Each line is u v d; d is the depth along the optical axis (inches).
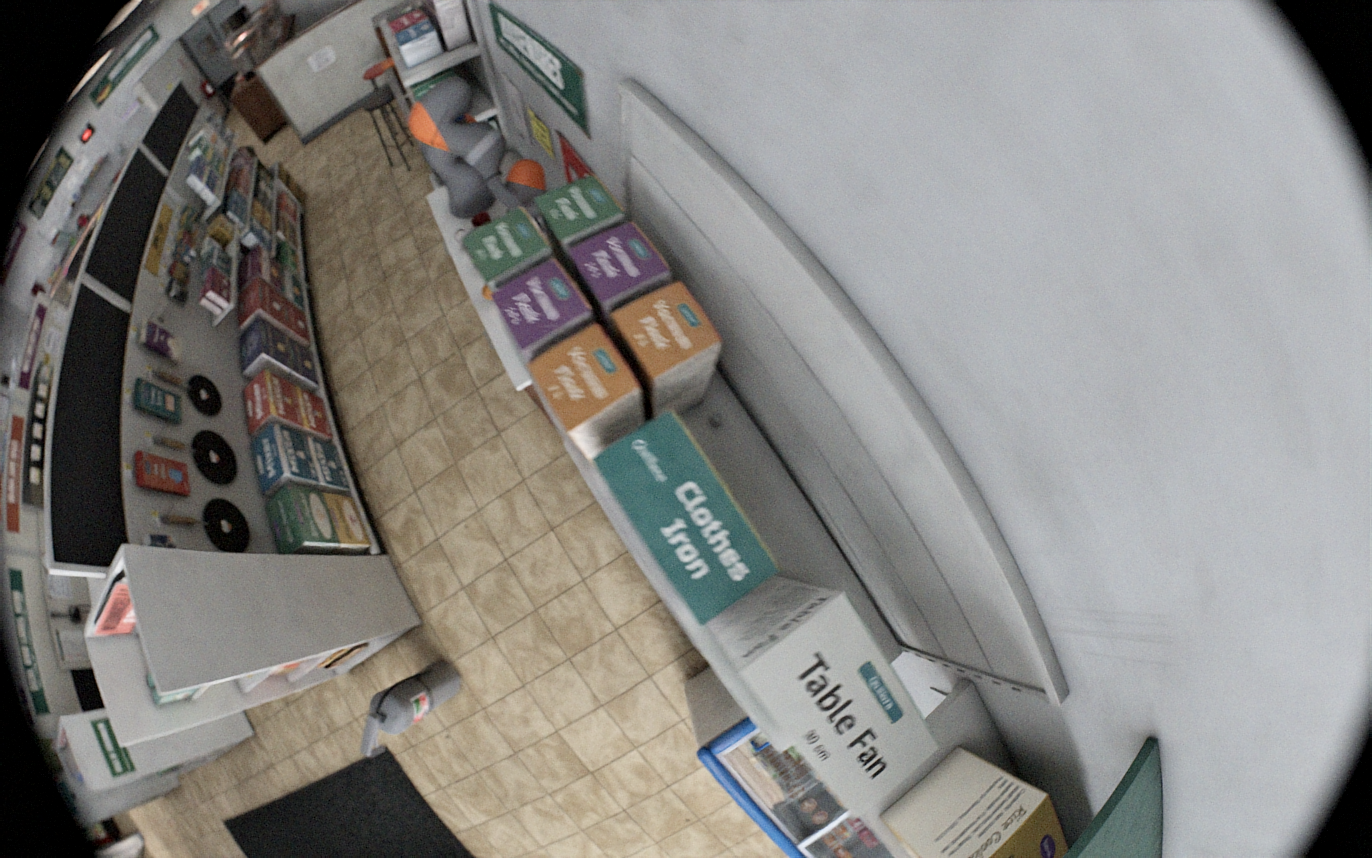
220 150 42.75
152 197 25.21
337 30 67.19
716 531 22.90
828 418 26.03
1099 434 10.52
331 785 59.86
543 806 68.91
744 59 14.16
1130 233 6.50
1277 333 3.32
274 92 68.07
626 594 81.85
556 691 75.75
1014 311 11.68
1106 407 9.86
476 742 70.58
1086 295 8.84
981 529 17.53
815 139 14.60
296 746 60.57
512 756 71.00
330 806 57.83
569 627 79.07
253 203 60.29
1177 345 6.59
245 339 55.87
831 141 14.01
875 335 18.97
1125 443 9.60
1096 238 7.57
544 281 24.97
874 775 18.07
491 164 39.19
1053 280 9.66
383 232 93.16
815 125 14.06
